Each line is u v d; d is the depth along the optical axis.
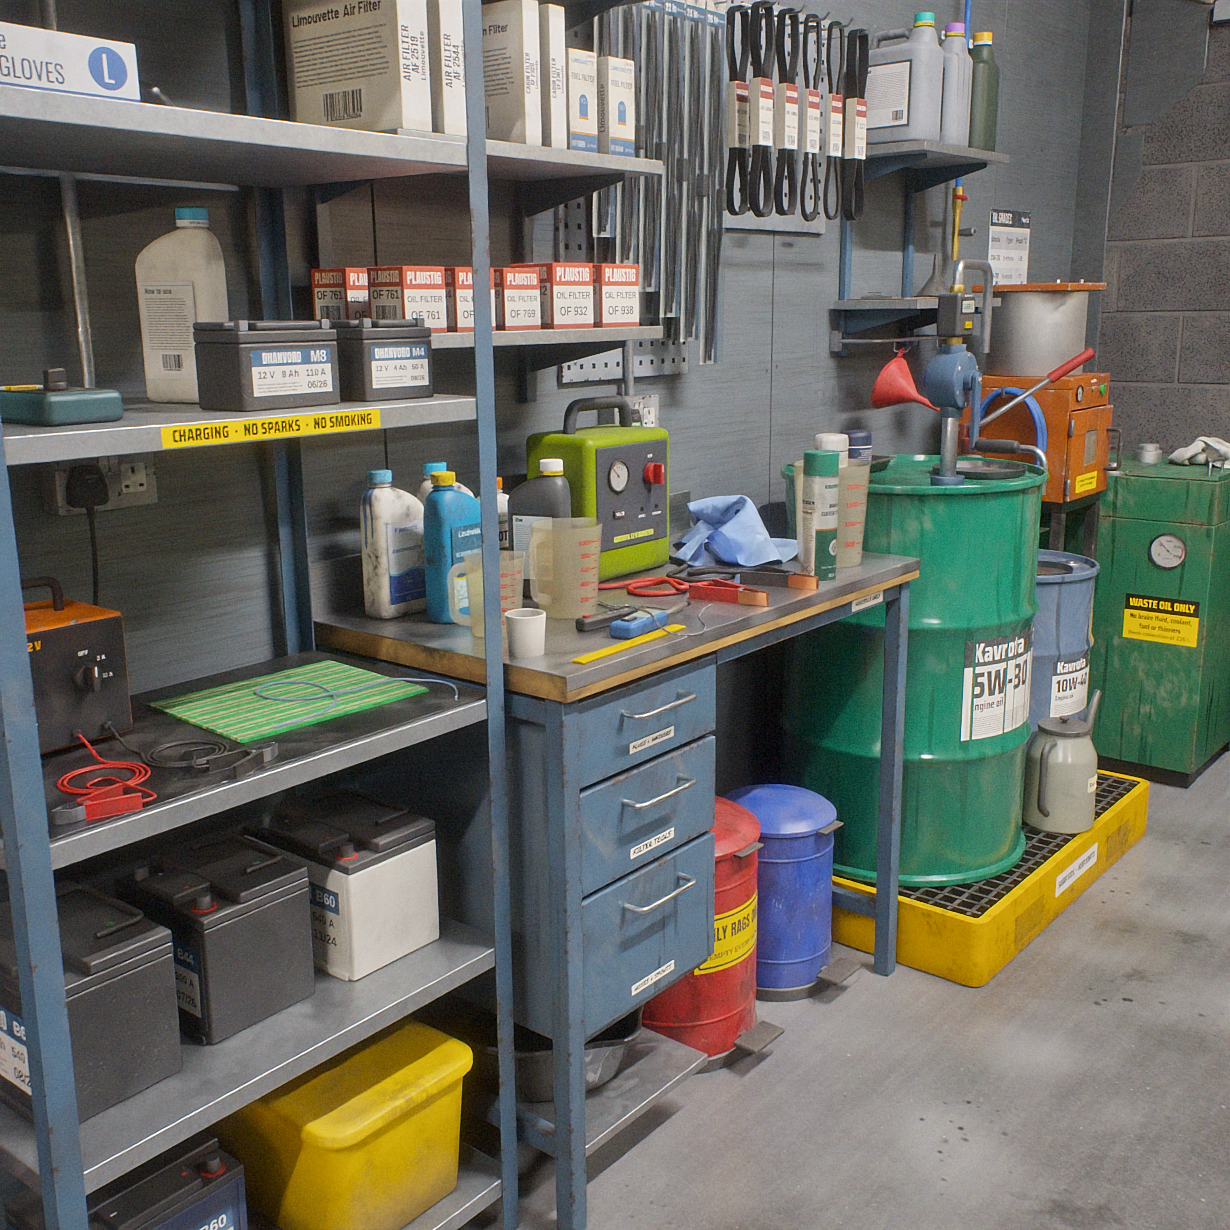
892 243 3.538
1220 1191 2.137
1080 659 3.316
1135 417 4.473
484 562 1.801
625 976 2.054
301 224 2.070
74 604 1.699
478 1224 2.067
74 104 1.285
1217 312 4.259
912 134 3.116
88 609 1.671
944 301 2.641
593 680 1.858
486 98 2.084
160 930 1.595
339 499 2.199
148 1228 1.679
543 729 1.922
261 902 1.717
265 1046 1.687
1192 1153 2.229
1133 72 4.285
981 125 3.347
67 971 1.534
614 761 1.958
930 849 2.868
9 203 1.721
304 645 2.139
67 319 1.800
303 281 2.087
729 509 2.682
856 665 2.822
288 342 1.588
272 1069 1.637
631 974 2.066
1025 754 3.009
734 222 2.941
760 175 2.891
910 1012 2.659
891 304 3.209
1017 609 2.824
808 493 2.358
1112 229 4.412
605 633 2.047
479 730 2.010
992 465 3.060
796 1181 2.158
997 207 4.007
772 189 2.827
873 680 2.810
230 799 1.531
